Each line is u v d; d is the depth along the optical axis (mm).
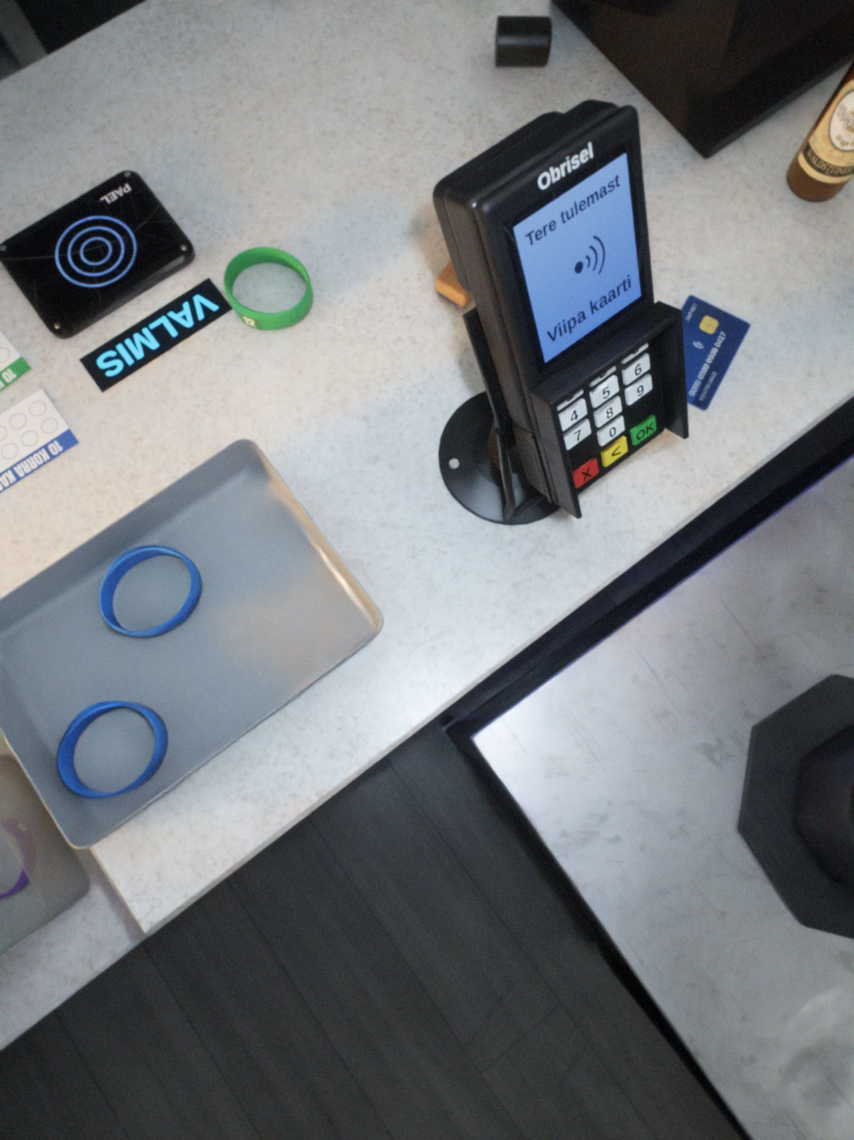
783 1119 545
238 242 579
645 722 609
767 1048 555
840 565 640
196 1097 1235
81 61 617
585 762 601
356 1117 1230
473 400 545
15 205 586
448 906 1304
